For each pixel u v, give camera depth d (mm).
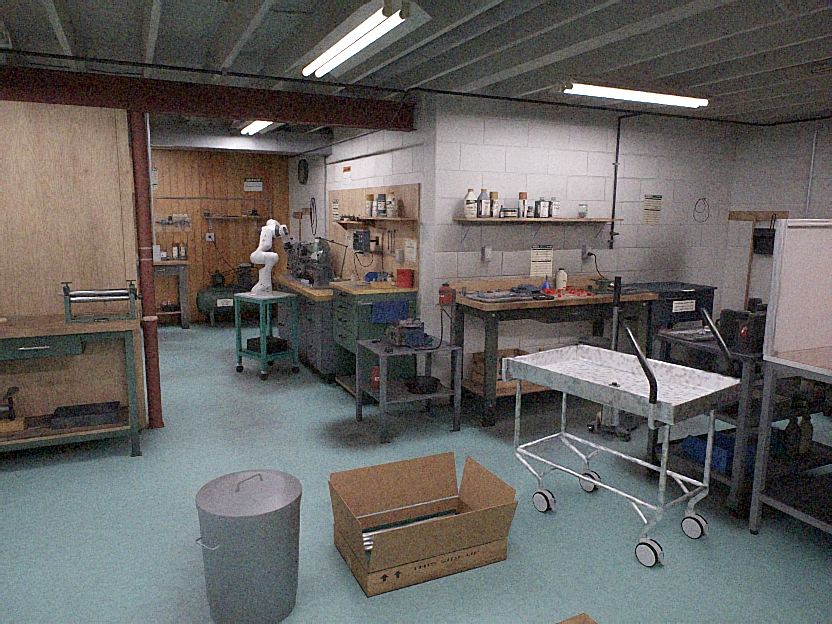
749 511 3150
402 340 4129
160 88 3982
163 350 6566
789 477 3563
